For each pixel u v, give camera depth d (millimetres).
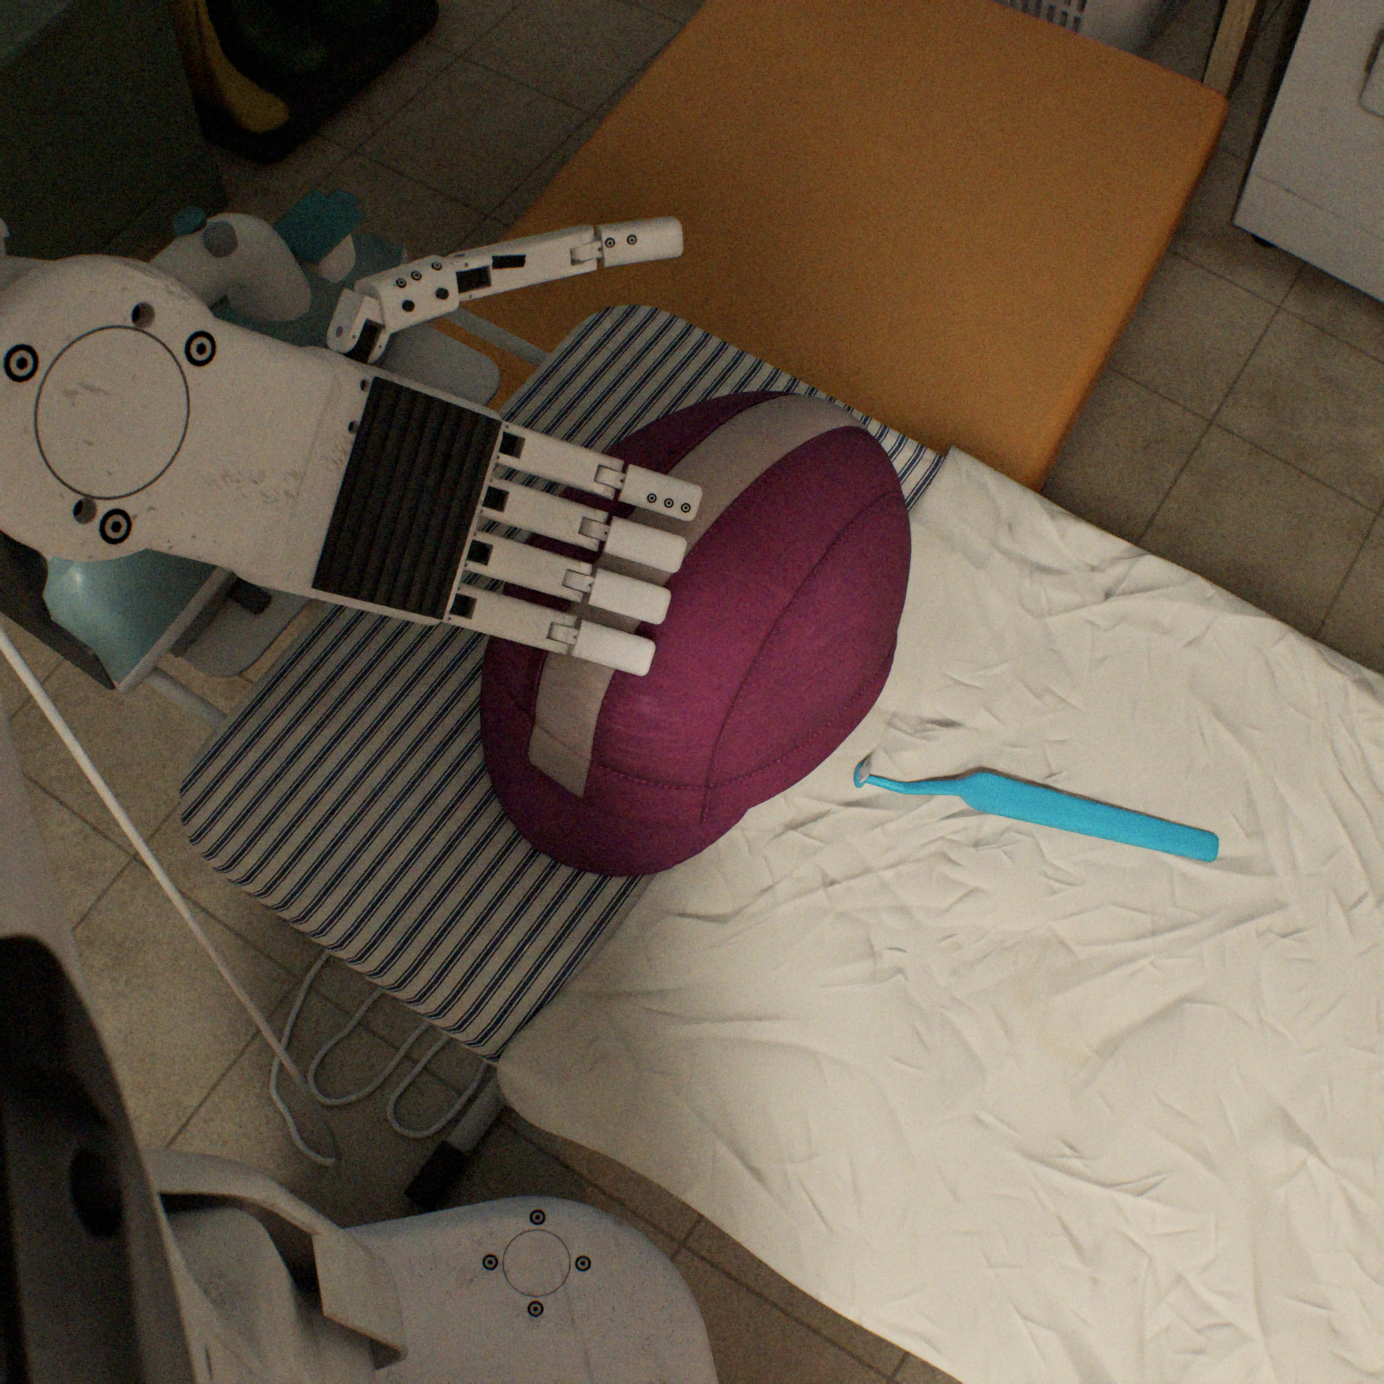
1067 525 817
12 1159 109
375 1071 1601
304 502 491
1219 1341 637
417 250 2091
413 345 890
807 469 684
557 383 861
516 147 2177
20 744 1766
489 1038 702
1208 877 732
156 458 444
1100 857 737
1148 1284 649
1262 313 2048
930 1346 638
